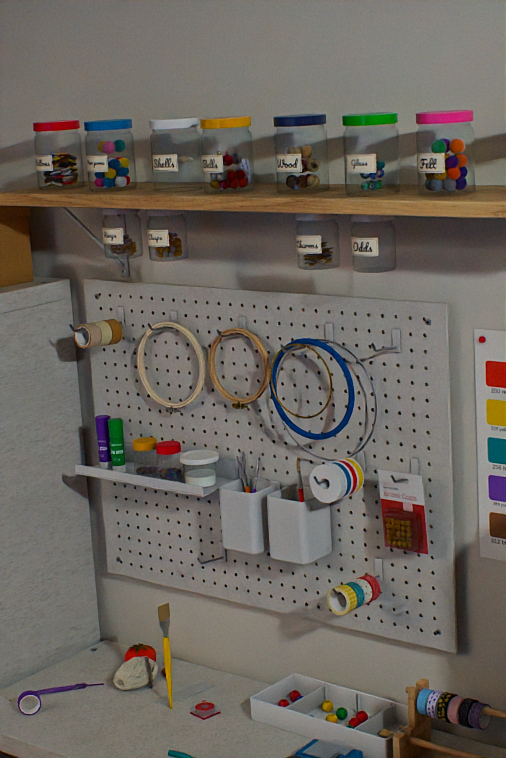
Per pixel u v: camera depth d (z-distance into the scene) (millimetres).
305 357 2417
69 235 2734
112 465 2650
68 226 2731
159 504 2694
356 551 2431
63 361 2734
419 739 2266
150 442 2594
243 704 2547
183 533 2671
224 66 2429
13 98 2752
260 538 2464
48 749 2423
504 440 2239
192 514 2647
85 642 2846
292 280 2432
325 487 2321
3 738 2491
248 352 2488
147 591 2798
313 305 2383
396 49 2221
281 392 2461
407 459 2330
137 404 2677
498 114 2137
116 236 2432
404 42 2210
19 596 2700
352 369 2361
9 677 2698
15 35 2715
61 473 2755
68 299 2729
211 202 2244
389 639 2459
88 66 2618
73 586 2807
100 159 2417
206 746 2400
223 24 2413
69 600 2802
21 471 2676
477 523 2304
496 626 2321
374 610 2433
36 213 2776
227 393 2507
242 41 2396
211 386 2556
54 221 2751
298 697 2511
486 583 2316
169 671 2524
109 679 2682
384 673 2481
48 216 2758
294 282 2430
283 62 2354
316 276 2400
